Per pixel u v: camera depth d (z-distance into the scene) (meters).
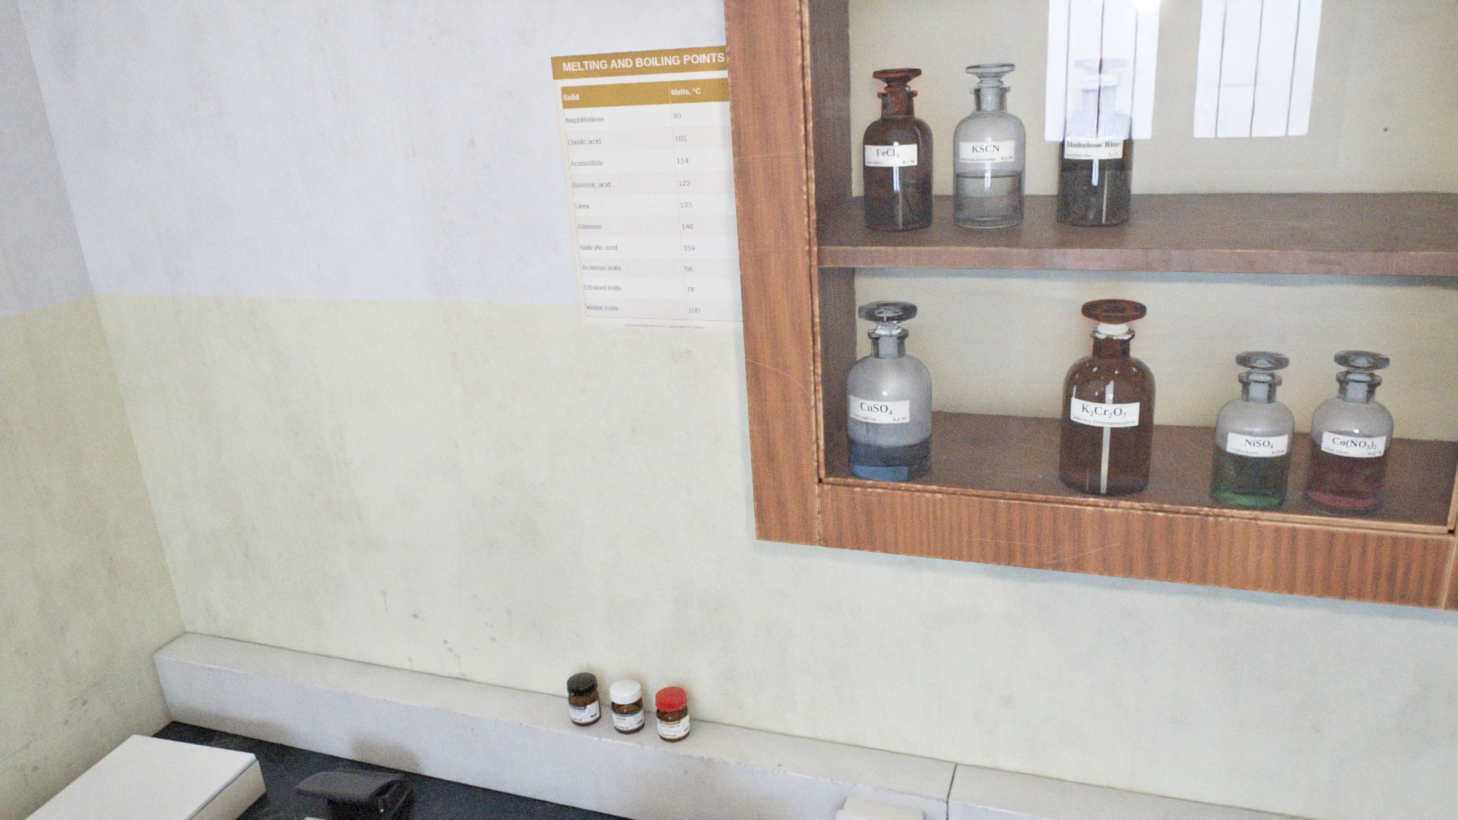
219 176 1.297
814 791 1.220
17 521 1.356
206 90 1.259
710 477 1.206
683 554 1.255
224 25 1.218
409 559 1.410
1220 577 0.740
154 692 1.575
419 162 1.193
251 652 1.548
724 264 1.109
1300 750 1.078
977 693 1.185
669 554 1.262
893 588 1.175
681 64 1.050
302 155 1.244
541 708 1.374
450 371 1.279
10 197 1.321
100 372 1.458
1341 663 1.033
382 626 1.472
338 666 1.498
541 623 1.369
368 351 1.311
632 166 1.106
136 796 1.342
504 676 1.424
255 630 1.568
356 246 1.263
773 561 1.216
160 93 1.284
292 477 1.431
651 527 1.257
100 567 1.476
